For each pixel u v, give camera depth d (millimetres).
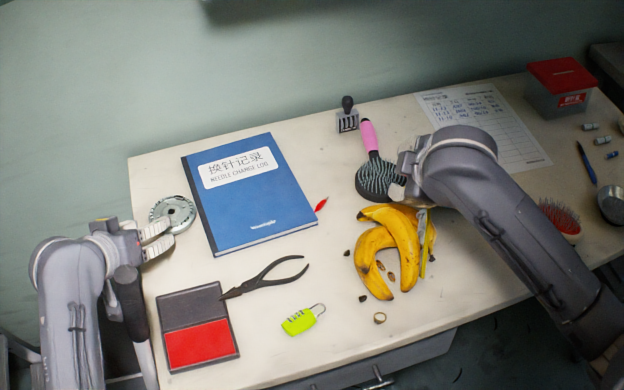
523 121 1122
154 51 951
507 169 1018
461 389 1471
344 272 867
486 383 1477
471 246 893
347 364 845
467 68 1224
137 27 904
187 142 1127
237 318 813
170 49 959
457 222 931
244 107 1111
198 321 806
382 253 891
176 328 784
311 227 934
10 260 1187
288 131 1114
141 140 1083
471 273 854
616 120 1127
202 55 991
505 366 1511
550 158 1038
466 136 594
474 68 1230
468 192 589
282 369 751
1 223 1099
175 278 867
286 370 750
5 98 896
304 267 876
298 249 902
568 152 1050
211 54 996
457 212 947
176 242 919
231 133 1116
